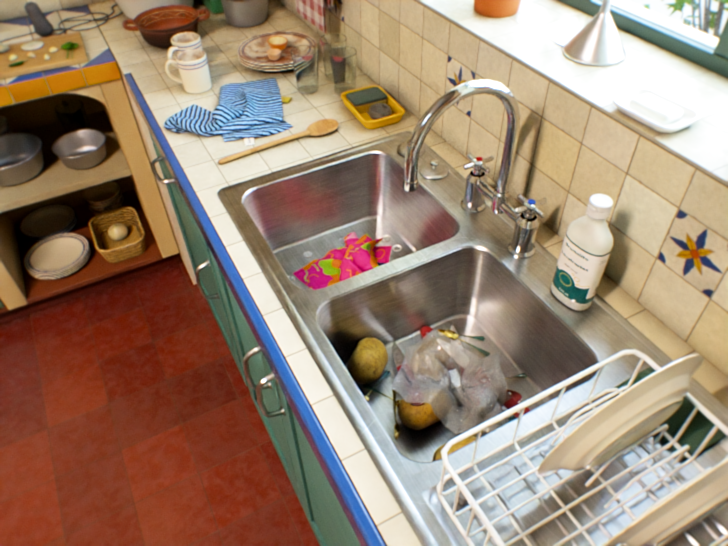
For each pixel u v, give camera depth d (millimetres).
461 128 1343
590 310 1019
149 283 2375
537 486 802
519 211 1047
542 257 1118
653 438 849
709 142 874
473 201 1205
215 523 1671
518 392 1123
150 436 1876
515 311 1119
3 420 1931
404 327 1207
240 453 1826
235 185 1308
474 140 1313
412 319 1204
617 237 1023
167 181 1555
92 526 1673
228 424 1900
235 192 1292
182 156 1405
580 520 767
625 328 989
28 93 1743
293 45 1789
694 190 853
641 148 911
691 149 861
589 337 977
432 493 792
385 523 767
